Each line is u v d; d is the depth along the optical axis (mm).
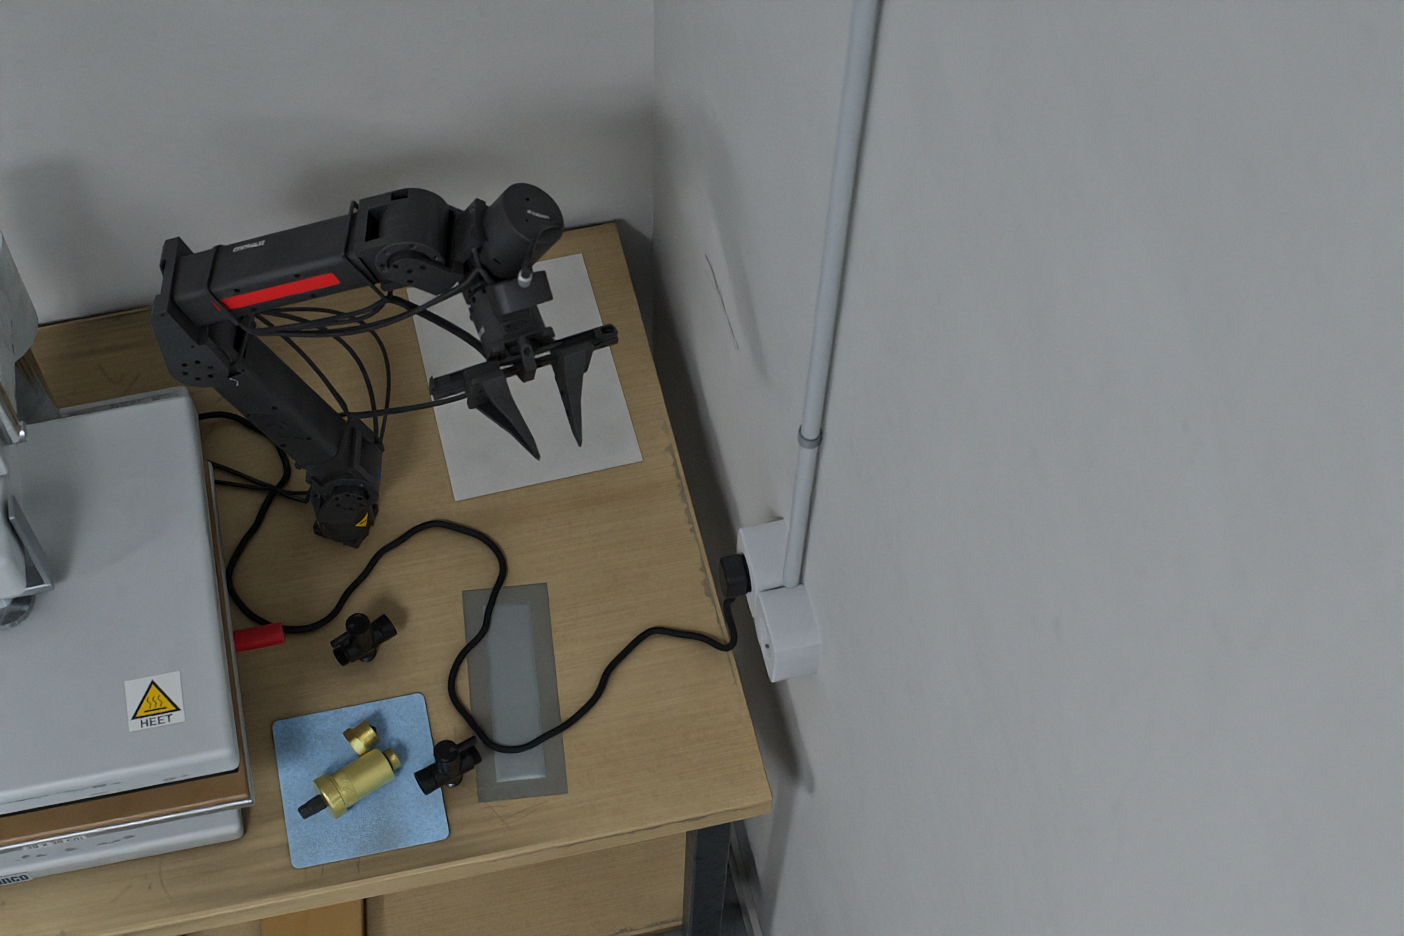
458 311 2189
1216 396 782
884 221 1252
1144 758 949
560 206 2246
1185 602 858
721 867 2111
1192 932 922
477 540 2032
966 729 1289
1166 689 901
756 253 1706
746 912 2588
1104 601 967
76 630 1684
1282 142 679
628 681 1948
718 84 1729
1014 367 1041
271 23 1894
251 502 2052
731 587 1804
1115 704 978
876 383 1359
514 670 1952
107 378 2134
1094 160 865
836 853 1877
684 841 2446
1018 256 998
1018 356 1031
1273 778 793
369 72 1986
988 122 1004
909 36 1114
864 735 1634
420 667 1952
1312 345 687
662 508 2056
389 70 1991
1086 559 982
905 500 1339
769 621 1756
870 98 1227
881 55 1181
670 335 2346
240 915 1827
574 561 2020
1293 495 726
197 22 1869
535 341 1640
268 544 2025
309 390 1859
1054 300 956
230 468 2067
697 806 1878
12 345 1731
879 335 1324
